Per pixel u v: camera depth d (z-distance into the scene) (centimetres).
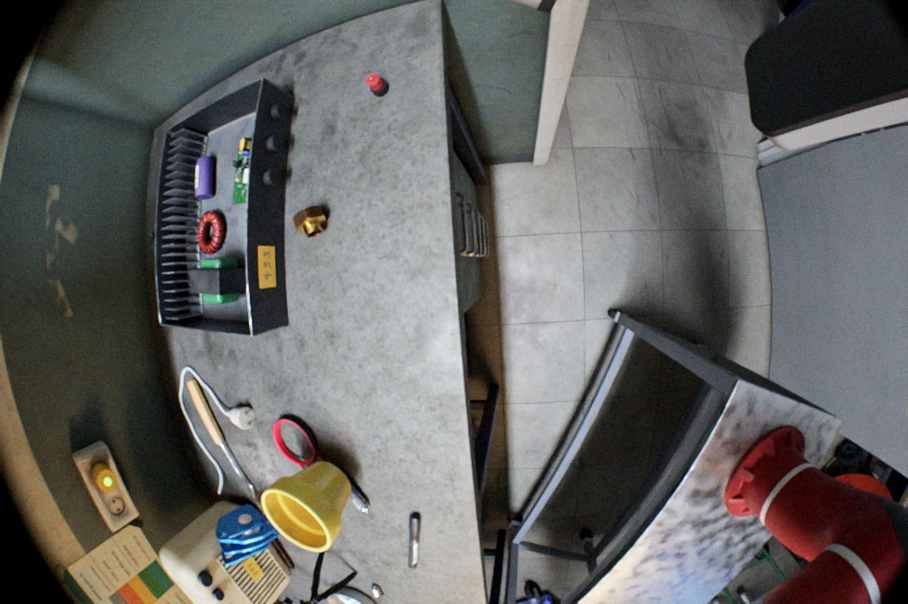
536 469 123.9
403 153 33.1
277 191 33.9
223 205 37.0
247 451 41.7
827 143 56.1
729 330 106.9
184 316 35.8
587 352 116.3
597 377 116.6
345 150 33.9
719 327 107.5
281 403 38.9
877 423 39.0
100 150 27.4
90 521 16.8
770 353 104.2
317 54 33.2
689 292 108.3
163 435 41.6
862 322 50.6
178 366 42.7
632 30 98.8
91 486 19.1
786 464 31.3
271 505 29.0
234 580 29.0
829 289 66.3
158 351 43.7
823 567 10.9
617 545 47.4
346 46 32.6
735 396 38.0
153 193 40.4
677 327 110.3
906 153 23.3
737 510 38.2
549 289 116.0
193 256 38.3
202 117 31.3
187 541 27.7
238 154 35.5
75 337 24.9
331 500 30.2
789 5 75.2
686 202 105.0
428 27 31.0
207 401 42.1
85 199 26.2
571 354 117.2
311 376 37.6
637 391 114.9
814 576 10.9
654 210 107.4
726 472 39.1
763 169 92.3
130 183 36.5
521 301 117.8
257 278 31.4
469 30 38.8
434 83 31.8
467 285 80.6
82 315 26.8
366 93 32.9
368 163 33.7
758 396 37.3
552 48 42.1
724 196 101.9
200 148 36.5
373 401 36.6
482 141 89.4
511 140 89.5
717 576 40.9
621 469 118.9
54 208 19.4
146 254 41.9
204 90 36.5
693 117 100.1
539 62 48.3
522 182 113.3
